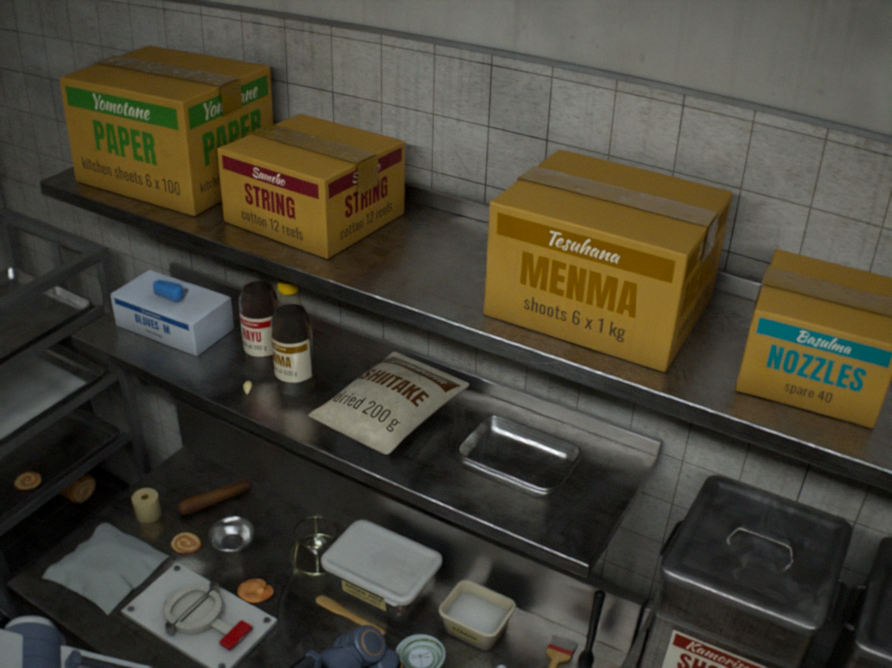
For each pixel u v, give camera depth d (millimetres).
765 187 1225
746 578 1242
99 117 1492
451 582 1919
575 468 1494
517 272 1188
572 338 1191
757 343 1067
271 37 1558
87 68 1537
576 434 1569
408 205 1536
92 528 2010
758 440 1063
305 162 1356
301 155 1379
